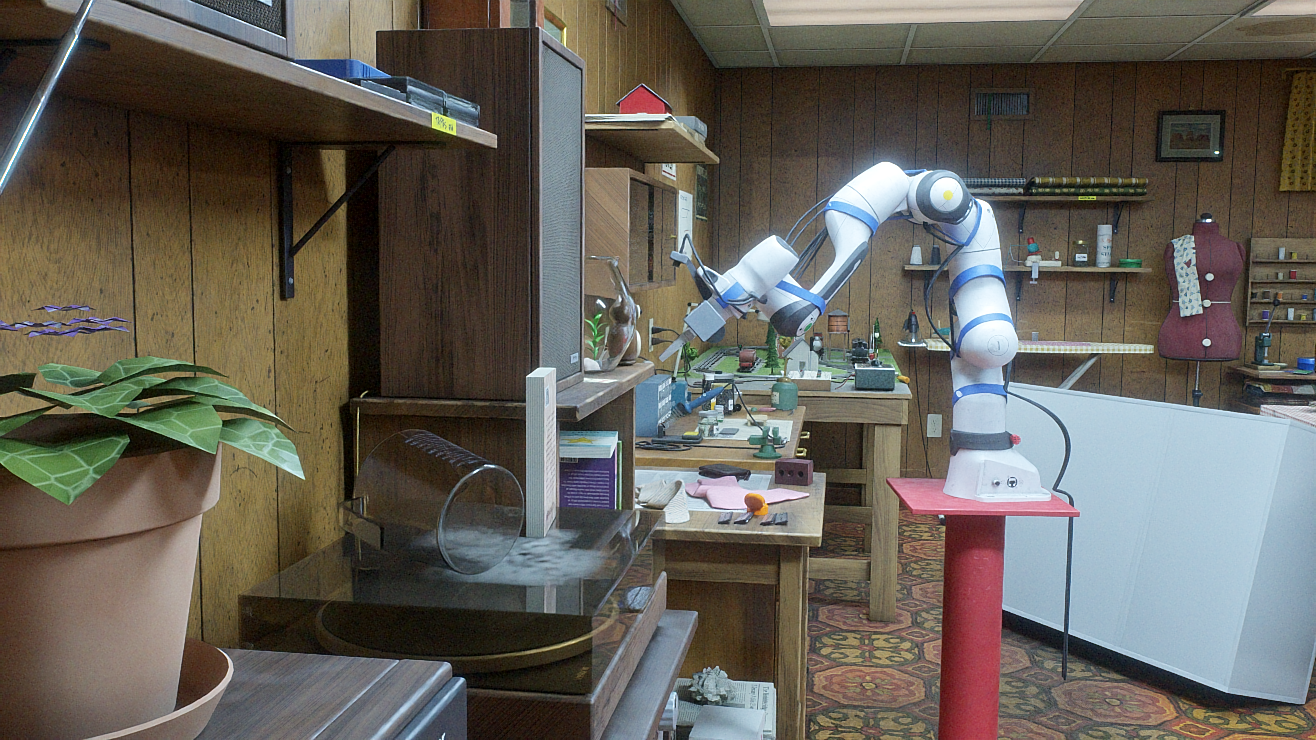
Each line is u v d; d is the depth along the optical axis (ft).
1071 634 12.114
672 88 14.778
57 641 1.390
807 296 7.943
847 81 19.210
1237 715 10.776
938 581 15.161
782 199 19.553
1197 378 17.976
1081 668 11.978
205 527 4.095
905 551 16.698
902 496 8.333
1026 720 10.613
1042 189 18.204
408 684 1.751
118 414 1.721
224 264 4.178
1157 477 11.649
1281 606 10.760
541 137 4.995
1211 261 17.418
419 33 5.009
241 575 4.352
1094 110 18.648
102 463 1.292
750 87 19.466
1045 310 19.051
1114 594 11.778
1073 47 17.396
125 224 3.597
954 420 8.397
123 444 1.325
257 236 4.408
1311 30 15.948
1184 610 11.069
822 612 13.789
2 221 3.071
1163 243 18.669
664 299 14.549
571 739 3.354
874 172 8.086
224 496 4.217
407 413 5.102
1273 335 18.537
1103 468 12.242
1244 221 18.449
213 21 2.593
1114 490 12.061
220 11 2.646
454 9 5.993
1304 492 10.765
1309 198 18.268
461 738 1.818
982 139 18.959
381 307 5.152
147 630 1.472
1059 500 8.244
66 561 1.373
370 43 5.406
